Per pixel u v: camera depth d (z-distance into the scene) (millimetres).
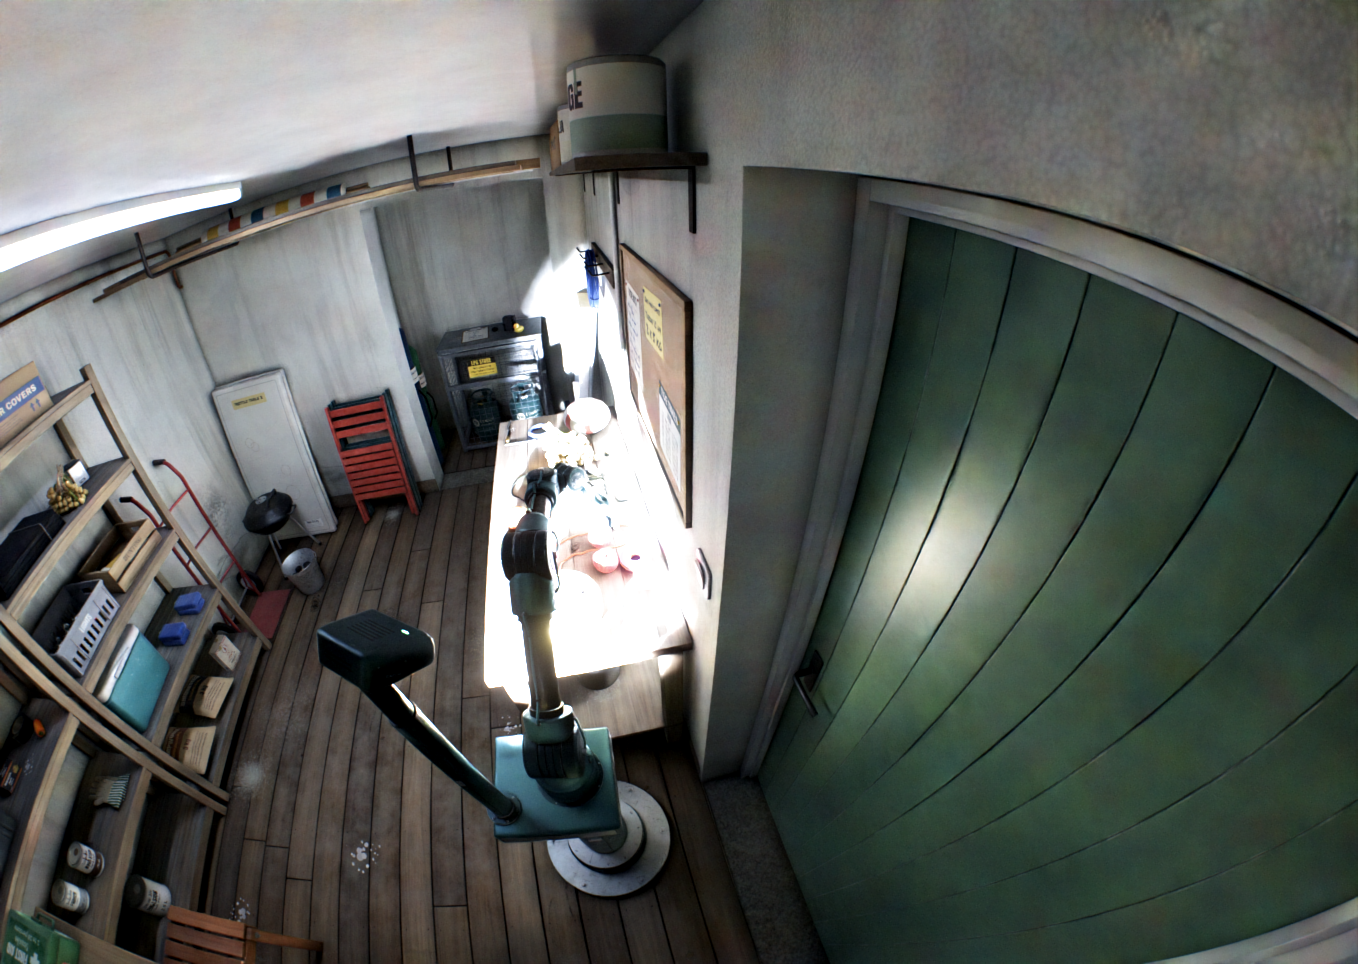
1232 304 157
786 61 340
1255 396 177
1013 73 152
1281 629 154
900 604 699
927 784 629
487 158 2198
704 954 1113
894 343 624
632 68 534
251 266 2075
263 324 2293
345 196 1438
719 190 575
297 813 1389
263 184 1426
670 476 1207
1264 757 144
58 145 208
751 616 1011
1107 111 115
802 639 1052
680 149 690
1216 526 220
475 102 1033
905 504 661
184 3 151
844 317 633
